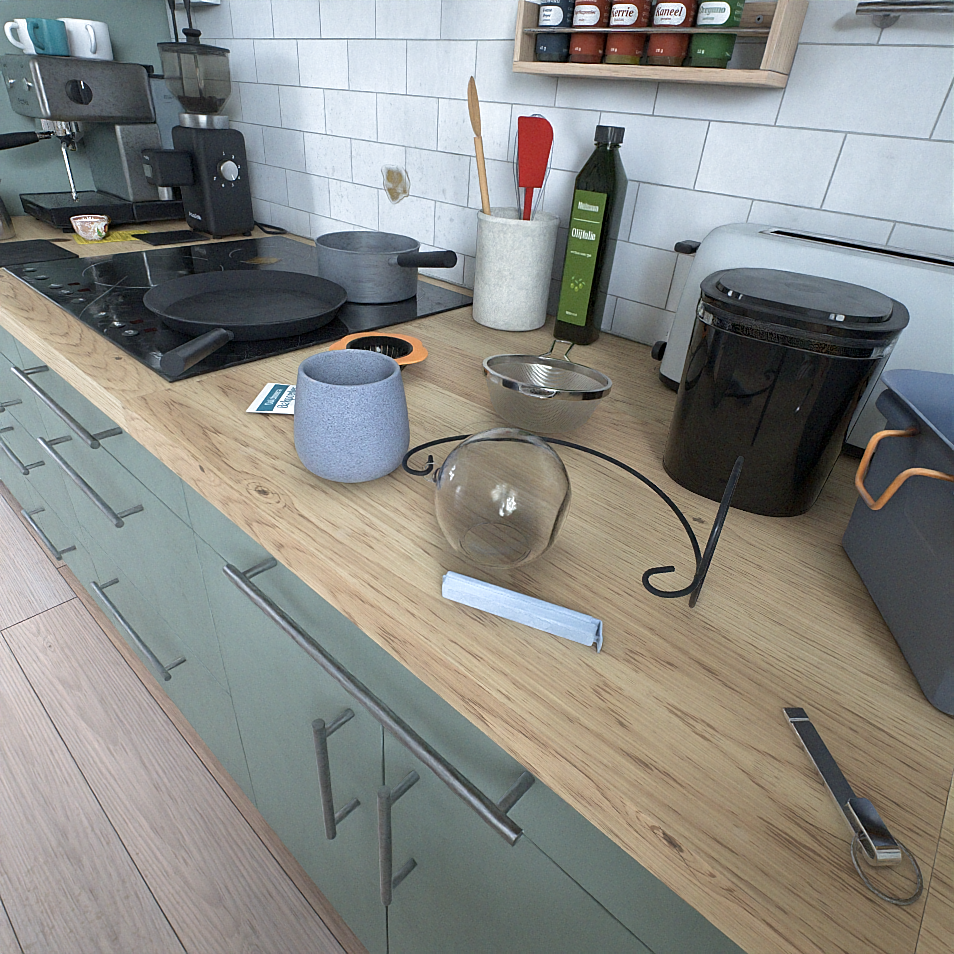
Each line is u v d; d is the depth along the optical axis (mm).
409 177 1041
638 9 667
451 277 1059
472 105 780
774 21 576
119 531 994
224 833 1123
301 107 1161
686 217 756
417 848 606
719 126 695
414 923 700
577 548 451
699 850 270
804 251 566
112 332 741
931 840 281
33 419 1147
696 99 700
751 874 263
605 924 417
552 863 436
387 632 392
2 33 1162
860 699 349
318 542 436
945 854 276
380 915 783
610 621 389
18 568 1675
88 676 1393
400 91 986
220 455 527
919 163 589
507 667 351
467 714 360
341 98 1081
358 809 686
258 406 605
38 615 1537
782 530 489
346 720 582
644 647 372
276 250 1164
